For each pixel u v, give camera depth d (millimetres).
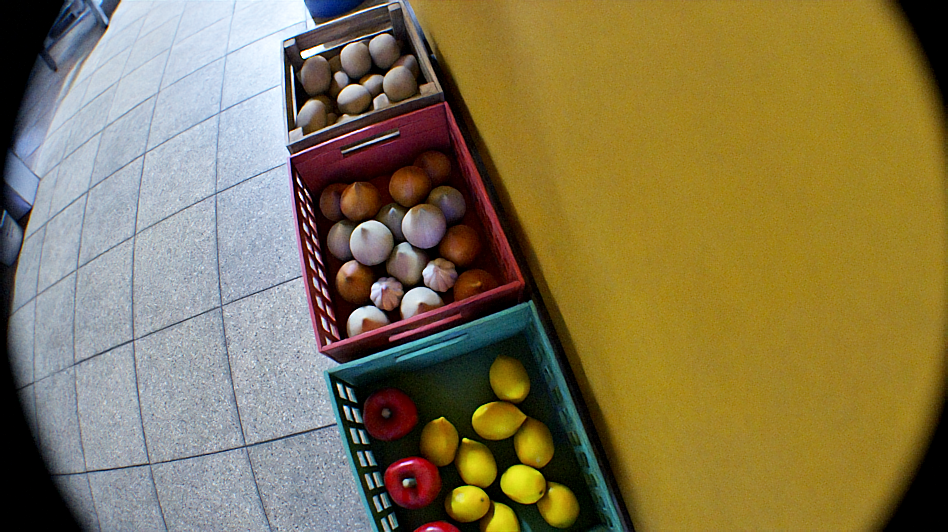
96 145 1074
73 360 754
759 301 189
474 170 681
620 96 262
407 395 626
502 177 695
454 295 707
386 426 584
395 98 819
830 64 102
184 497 640
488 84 576
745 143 167
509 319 614
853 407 127
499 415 608
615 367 448
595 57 273
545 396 675
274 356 771
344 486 671
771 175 156
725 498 259
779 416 185
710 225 216
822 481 148
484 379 690
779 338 178
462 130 848
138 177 983
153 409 717
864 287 116
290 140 729
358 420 673
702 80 179
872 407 115
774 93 137
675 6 172
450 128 796
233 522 628
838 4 86
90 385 729
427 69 800
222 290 830
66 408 695
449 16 651
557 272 563
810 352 155
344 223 742
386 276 767
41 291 842
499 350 708
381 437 581
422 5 862
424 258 729
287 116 759
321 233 801
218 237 884
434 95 757
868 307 115
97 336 784
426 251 784
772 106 141
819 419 152
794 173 142
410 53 990
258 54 1152
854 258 119
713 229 214
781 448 185
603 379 504
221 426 710
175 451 681
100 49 1408
